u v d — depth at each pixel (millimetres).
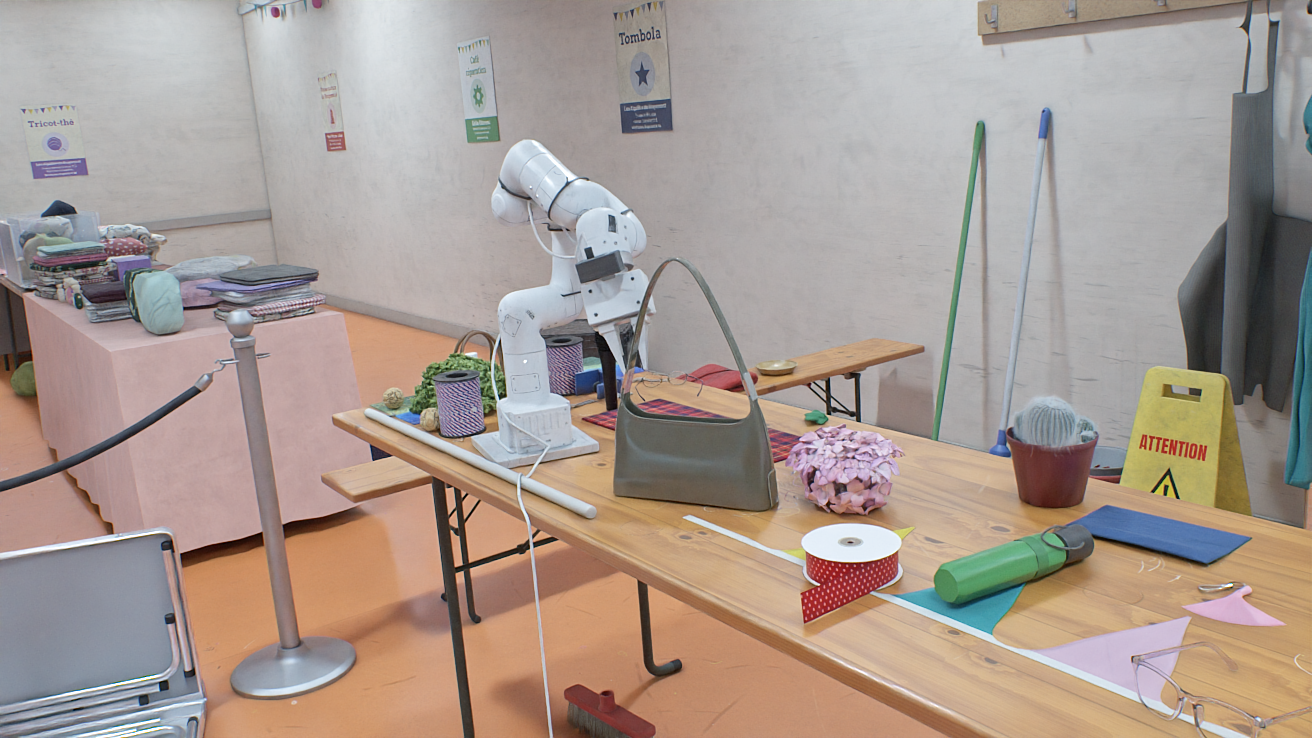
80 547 2554
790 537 1542
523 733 2499
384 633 3059
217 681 2849
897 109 3992
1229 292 3009
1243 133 2890
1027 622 1243
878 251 4196
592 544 1581
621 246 1748
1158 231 3273
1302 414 2503
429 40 6940
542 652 1757
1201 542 1419
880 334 4267
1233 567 1344
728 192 4849
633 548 1544
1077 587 1321
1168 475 2858
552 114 5915
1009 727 1039
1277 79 2924
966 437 4016
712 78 4793
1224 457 2889
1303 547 1385
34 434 5621
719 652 2811
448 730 2535
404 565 3537
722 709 2540
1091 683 1105
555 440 1994
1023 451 1572
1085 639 1193
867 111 4109
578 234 1769
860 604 1319
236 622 3199
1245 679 1091
